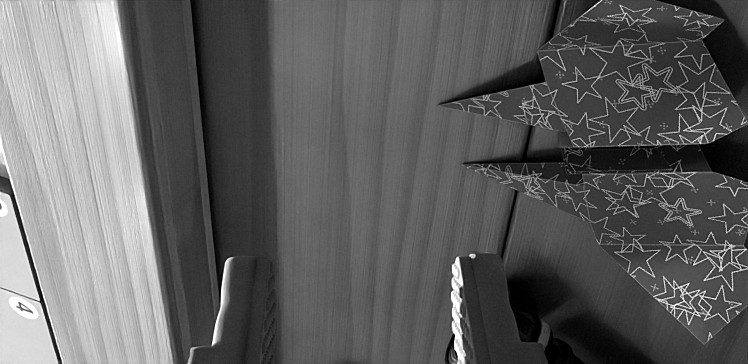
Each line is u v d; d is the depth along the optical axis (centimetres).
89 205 44.7
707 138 35.7
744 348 44.0
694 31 33.2
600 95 36.3
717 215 37.9
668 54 34.4
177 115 43.1
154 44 39.5
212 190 49.2
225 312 26.8
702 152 38.2
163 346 50.2
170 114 42.5
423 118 41.8
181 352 51.0
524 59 38.2
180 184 45.4
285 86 43.2
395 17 39.0
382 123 42.7
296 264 50.7
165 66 40.8
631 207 39.1
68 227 46.4
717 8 34.1
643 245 40.4
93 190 43.9
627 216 39.5
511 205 43.4
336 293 51.1
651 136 36.4
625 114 36.4
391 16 39.0
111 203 44.1
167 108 42.1
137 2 37.3
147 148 41.4
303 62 42.0
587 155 38.8
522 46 37.9
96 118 40.8
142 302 48.3
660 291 40.5
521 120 38.7
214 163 47.9
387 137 43.1
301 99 43.4
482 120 40.8
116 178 42.8
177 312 49.3
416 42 39.4
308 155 45.4
